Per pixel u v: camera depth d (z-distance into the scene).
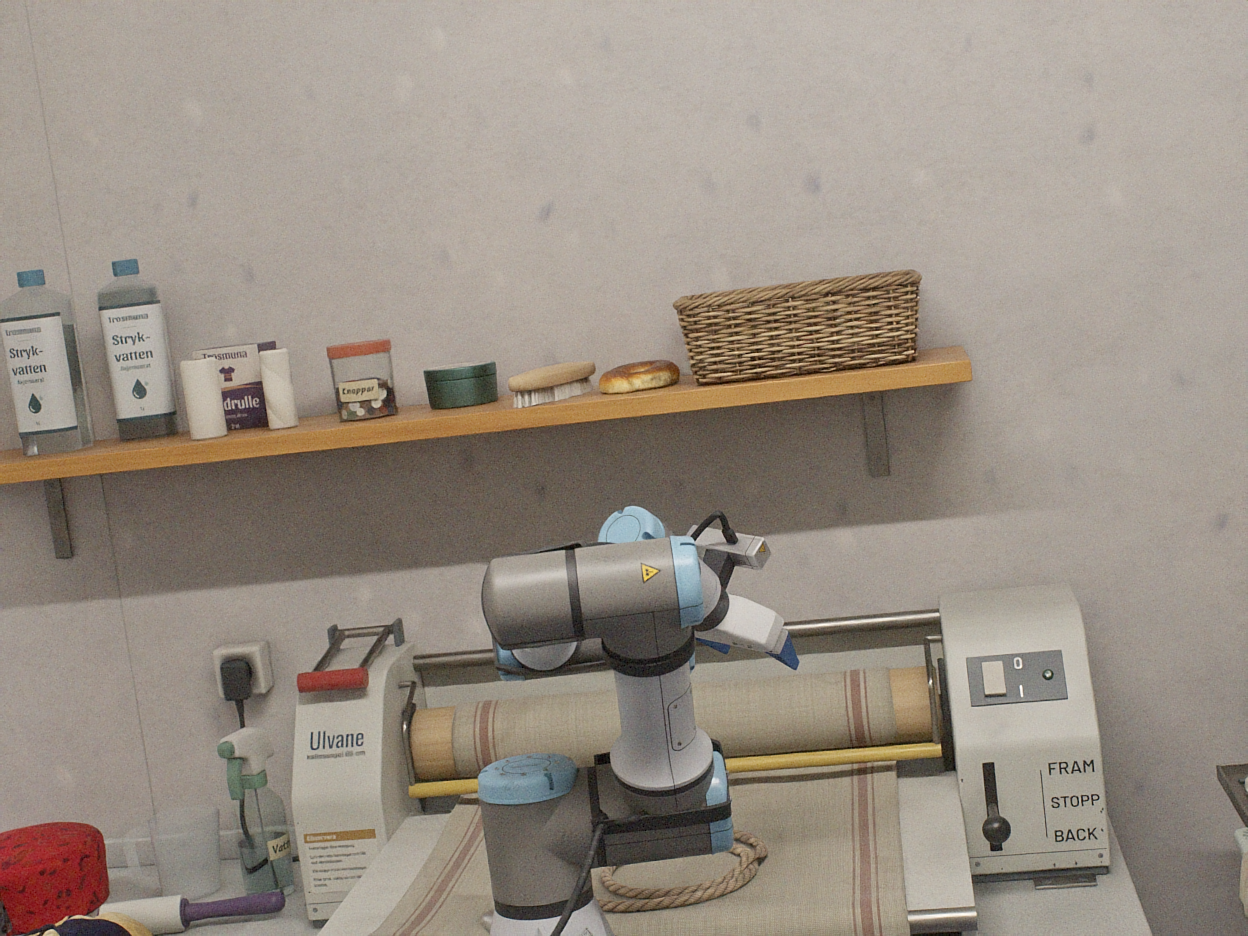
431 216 2.437
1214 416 2.343
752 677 2.416
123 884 2.539
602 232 2.410
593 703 2.320
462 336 2.454
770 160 2.369
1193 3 2.276
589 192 2.405
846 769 2.268
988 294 2.358
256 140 2.452
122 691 2.590
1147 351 2.342
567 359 2.440
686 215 2.393
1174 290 2.327
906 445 2.399
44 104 2.483
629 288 2.416
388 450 2.490
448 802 2.373
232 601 2.550
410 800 2.364
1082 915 2.034
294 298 2.477
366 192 2.443
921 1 2.317
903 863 1.961
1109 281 2.336
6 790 2.635
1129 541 2.380
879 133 2.347
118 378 2.407
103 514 2.556
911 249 2.362
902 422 2.395
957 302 2.364
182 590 2.557
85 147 2.484
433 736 2.339
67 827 2.488
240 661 2.494
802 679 2.293
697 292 2.406
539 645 1.528
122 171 2.482
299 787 2.261
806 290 2.180
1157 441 2.357
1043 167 2.327
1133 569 2.384
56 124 2.485
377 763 2.256
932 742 2.398
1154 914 2.445
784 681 2.295
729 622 1.855
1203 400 2.342
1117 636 2.399
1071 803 2.128
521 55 2.391
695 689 2.311
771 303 2.189
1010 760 2.131
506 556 1.531
